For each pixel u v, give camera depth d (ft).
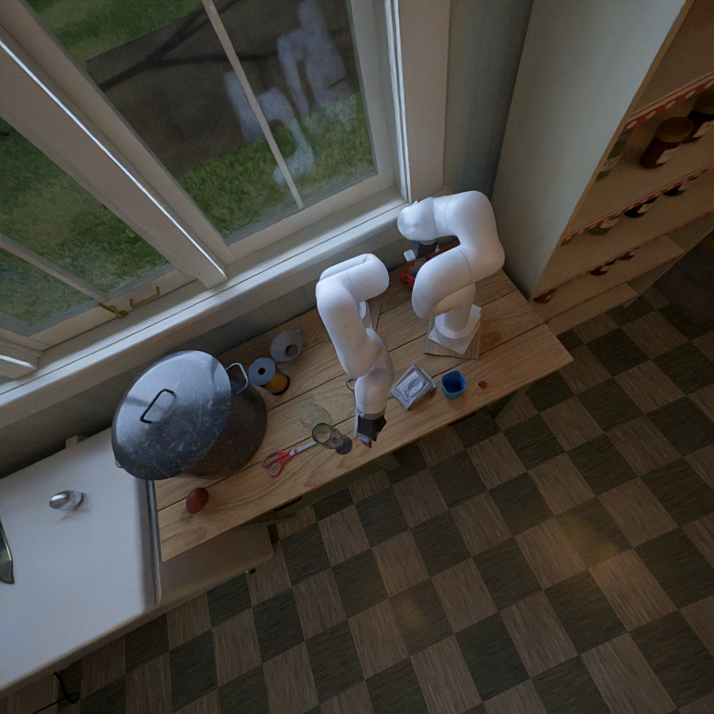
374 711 4.655
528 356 3.277
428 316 2.585
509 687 4.500
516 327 3.419
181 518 3.283
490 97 2.729
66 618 3.126
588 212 2.957
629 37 1.819
